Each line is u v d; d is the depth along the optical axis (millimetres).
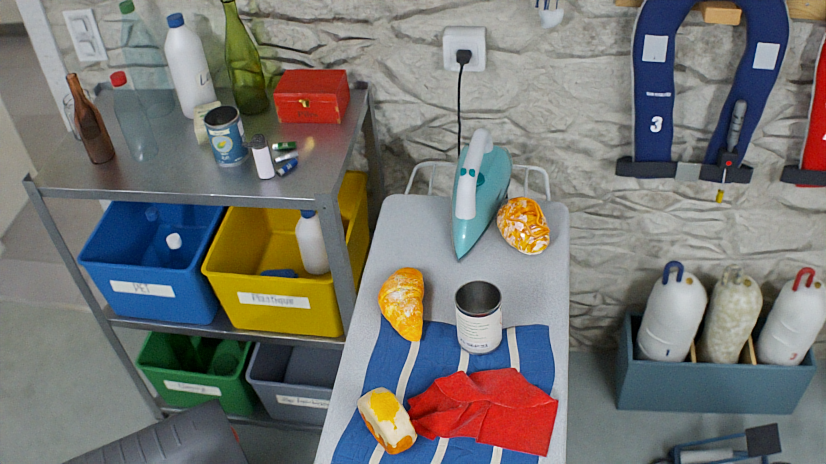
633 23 1484
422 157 1822
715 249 1887
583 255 1974
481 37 1513
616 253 1951
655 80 1487
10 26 4253
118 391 2260
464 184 1345
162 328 1816
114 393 2254
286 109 1587
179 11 1623
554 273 1342
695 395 1997
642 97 1521
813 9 1362
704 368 1906
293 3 1572
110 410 2206
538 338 1233
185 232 2049
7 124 2850
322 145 1544
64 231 2857
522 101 1665
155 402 2140
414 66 1643
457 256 1382
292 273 1821
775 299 1983
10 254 2778
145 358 2027
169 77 1759
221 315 1821
